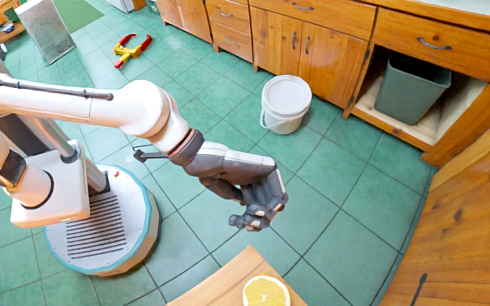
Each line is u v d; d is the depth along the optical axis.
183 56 2.191
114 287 0.668
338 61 0.880
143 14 3.374
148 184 1.190
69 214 0.547
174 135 0.290
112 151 1.513
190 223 0.885
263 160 0.251
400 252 0.305
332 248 0.466
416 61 0.638
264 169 0.243
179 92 1.801
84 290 0.672
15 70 3.308
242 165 0.248
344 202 0.591
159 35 2.701
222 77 1.746
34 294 0.664
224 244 0.718
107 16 3.824
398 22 0.527
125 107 0.309
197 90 1.741
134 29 3.070
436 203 0.303
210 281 0.215
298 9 1.023
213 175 0.277
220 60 1.928
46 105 0.326
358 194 0.577
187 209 0.963
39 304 0.613
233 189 0.295
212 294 0.195
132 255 0.666
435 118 0.505
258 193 0.265
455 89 0.443
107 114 0.310
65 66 2.873
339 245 0.459
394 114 0.653
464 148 0.315
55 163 0.742
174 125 0.299
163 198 1.074
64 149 0.718
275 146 1.059
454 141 0.351
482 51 0.255
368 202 0.521
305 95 1.024
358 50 0.749
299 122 1.036
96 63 2.676
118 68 2.363
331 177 0.727
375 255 0.350
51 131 0.683
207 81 1.780
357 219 0.497
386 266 0.301
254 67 1.628
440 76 0.485
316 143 0.929
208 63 1.961
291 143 1.020
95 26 3.645
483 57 0.254
